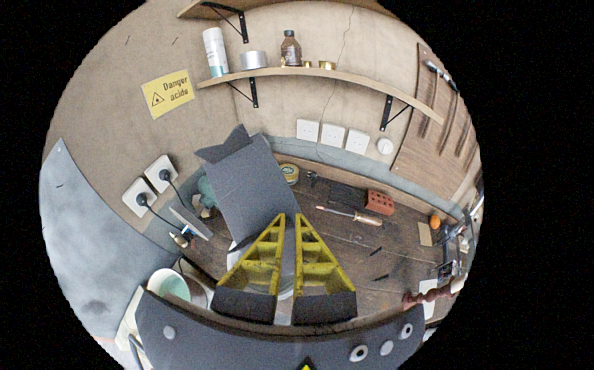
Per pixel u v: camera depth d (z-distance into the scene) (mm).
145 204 284
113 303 161
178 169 420
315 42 229
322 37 203
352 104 340
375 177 478
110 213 215
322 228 453
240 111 581
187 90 326
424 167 270
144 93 209
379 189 478
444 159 170
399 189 417
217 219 531
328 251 64
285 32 196
